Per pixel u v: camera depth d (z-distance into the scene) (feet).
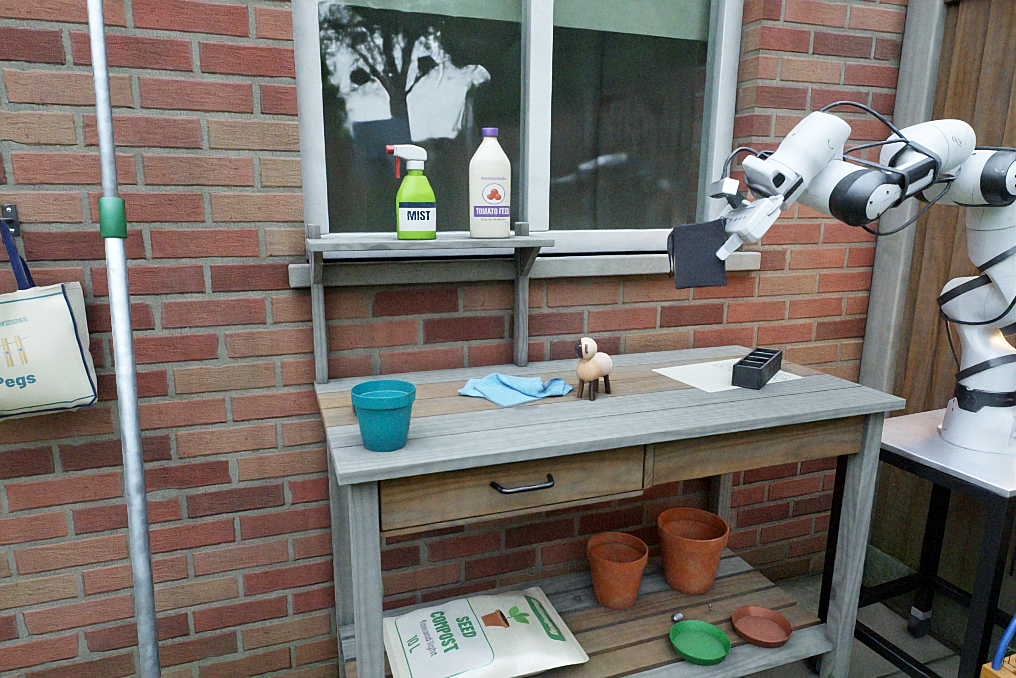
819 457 4.687
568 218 10.843
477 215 4.805
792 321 6.571
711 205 6.277
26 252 4.287
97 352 4.548
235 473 5.037
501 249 5.658
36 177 4.221
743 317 6.355
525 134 5.611
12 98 4.094
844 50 6.103
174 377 4.748
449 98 9.794
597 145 10.746
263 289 4.826
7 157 4.148
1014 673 3.729
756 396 4.712
